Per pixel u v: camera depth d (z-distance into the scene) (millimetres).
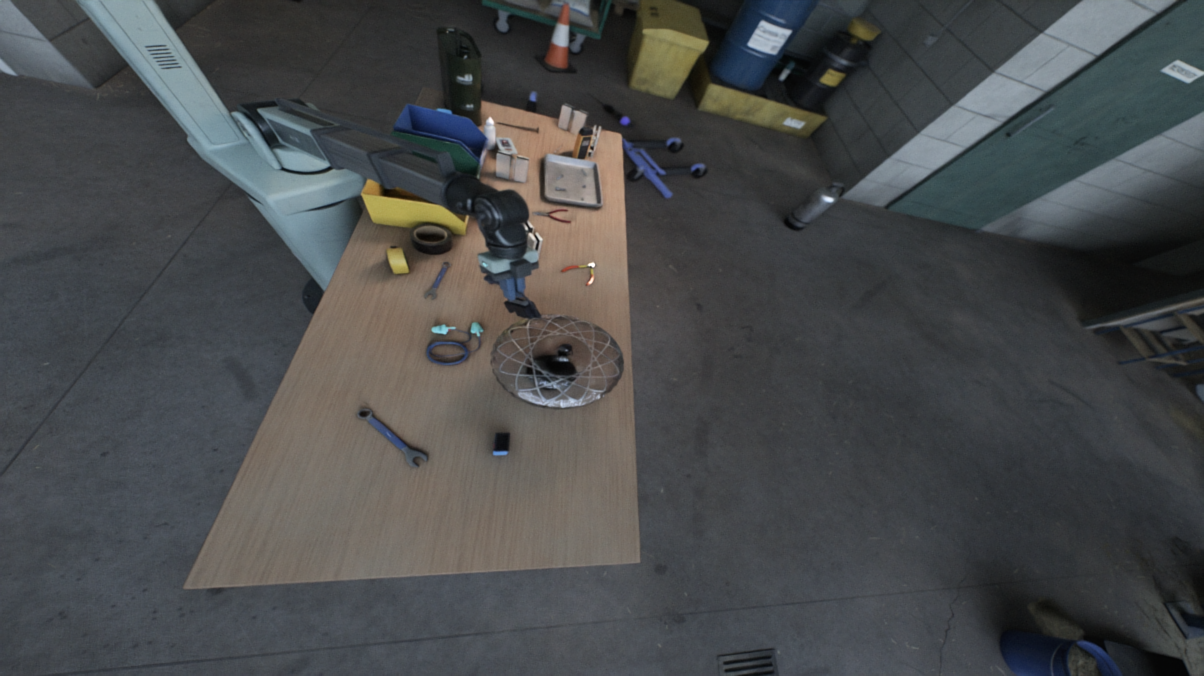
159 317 1557
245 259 1776
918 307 3029
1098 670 1650
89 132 1895
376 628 1258
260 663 1152
